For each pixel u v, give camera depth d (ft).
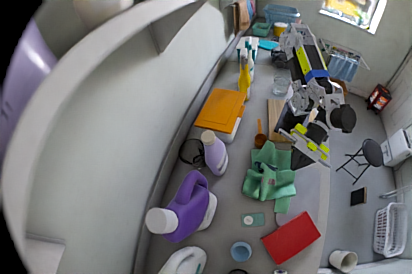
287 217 1.503
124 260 0.924
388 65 4.258
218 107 1.771
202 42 1.816
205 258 1.256
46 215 0.261
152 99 1.240
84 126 0.590
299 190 1.638
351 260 2.824
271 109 2.158
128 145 1.051
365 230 3.632
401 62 3.666
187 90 1.847
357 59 4.653
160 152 1.554
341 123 1.014
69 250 0.360
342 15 3.580
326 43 4.906
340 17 3.700
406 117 3.936
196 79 2.002
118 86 0.803
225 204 1.603
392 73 4.458
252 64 2.216
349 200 4.219
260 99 2.311
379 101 5.311
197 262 1.026
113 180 0.907
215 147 1.319
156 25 0.846
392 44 3.281
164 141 1.597
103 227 0.754
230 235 1.442
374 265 2.654
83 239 0.522
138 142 1.174
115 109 0.837
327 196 1.592
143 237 1.232
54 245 0.238
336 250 3.481
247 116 2.154
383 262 2.631
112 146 0.872
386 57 3.995
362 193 3.656
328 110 1.140
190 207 0.968
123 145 0.991
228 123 1.661
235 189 1.681
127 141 1.032
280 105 2.195
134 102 1.020
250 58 2.116
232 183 1.714
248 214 1.537
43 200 0.263
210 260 1.305
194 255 1.068
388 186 4.258
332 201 4.266
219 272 1.239
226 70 2.717
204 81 2.231
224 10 2.075
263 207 1.578
